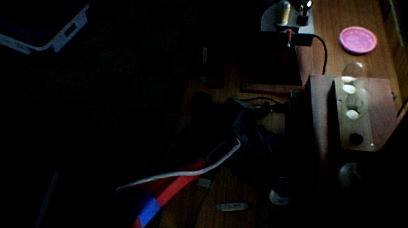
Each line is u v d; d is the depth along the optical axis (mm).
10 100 2257
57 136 2103
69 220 1826
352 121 923
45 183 1936
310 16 1163
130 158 2012
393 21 1398
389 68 1299
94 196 1894
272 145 985
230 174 1085
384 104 984
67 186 1929
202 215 1017
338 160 895
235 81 1282
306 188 929
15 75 2370
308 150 949
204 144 679
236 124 743
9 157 2034
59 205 1871
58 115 2185
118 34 2559
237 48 1370
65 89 2295
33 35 2238
